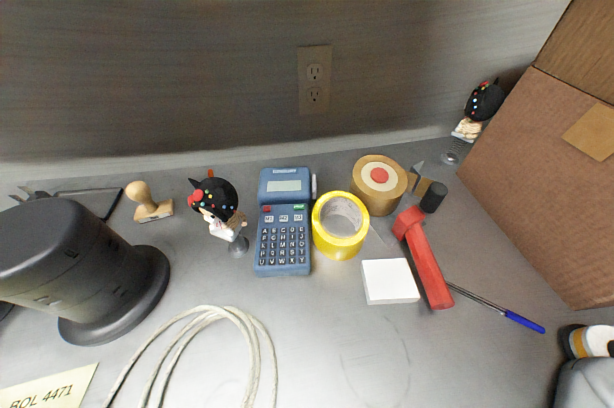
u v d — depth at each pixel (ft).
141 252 1.245
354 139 1.844
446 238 1.372
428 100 1.715
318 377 0.980
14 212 0.866
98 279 0.930
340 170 1.712
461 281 1.224
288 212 1.340
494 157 1.394
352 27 1.300
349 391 0.956
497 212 1.417
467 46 1.500
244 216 1.137
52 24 1.148
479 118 1.445
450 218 1.456
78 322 1.043
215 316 1.096
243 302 1.152
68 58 1.234
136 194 1.274
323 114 1.638
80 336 1.045
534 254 1.263
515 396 0.972
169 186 1.610
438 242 1.356
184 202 1.527
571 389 0.915
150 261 1.209
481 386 0.982
